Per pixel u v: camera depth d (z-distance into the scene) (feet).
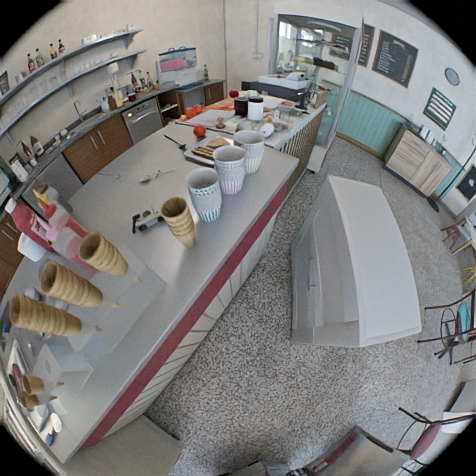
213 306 2.351
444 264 4.051
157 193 1.656
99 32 1.748
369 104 5.575
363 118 6.417
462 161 3.202
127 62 3.833
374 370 2.796
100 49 2.465
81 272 1.218
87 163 4.158
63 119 3.374
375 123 6.151
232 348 3.411
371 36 2.346
